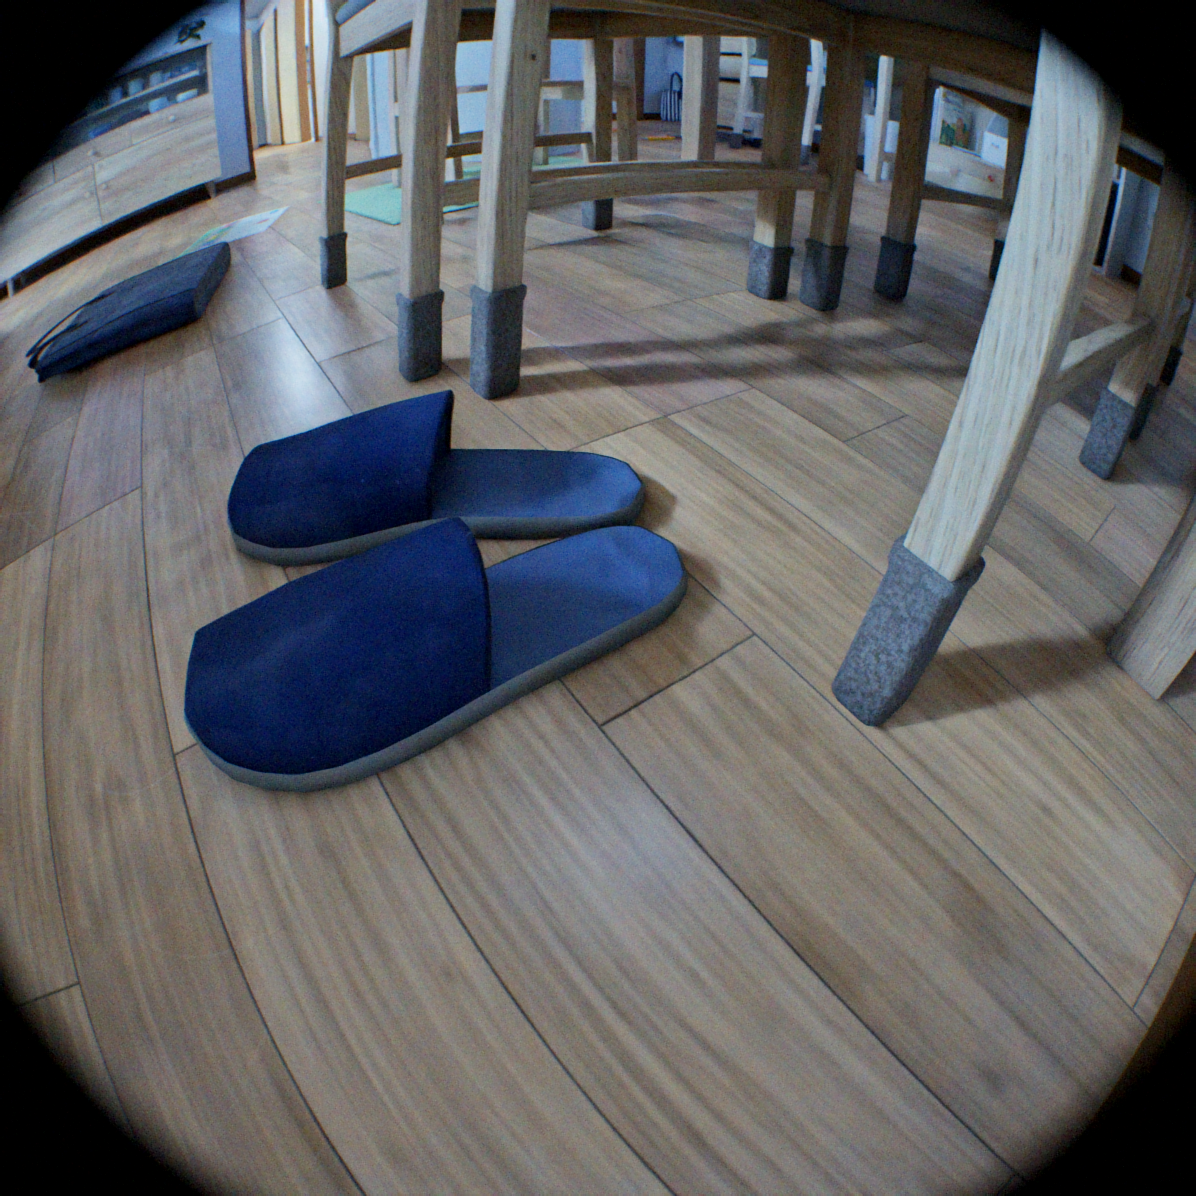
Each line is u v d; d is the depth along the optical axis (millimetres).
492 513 403
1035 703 322
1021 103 467
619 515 406
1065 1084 167
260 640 275
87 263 1618
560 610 347
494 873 263
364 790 287
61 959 194
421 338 539
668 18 598
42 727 290
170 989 202
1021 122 716
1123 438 462
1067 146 130
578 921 248
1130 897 228
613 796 291
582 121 3292
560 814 284
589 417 517
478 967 232
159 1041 181
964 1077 184
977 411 212
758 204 668
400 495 382
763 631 361
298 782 274
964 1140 161
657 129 2837
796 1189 159
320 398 554
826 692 332
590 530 392
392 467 373
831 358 624
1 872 215
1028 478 489
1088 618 370
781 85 536
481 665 297
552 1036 212
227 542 411
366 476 372
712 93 1112
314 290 802
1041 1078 173
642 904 254
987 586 390
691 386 560
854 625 365
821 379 585
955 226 1425
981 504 225
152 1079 166
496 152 395
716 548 409
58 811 253
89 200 1676
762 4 396
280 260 969
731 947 240
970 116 1710
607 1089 197
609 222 970
